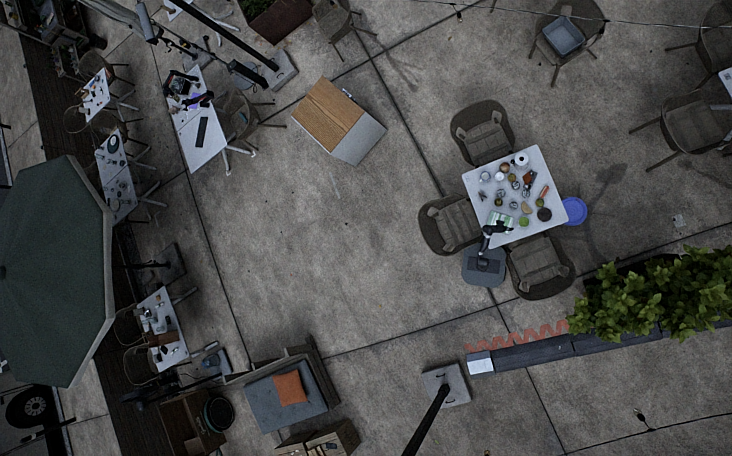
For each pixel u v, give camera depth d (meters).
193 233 6.148
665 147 3.745
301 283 5.310
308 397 4.733
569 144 4.125
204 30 6.408
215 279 5.908
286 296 5.390
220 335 5.813
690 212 3.626
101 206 3.926
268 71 5.621
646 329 2.654
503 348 4.256
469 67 4.608
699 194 3.604
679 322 2.440
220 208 5.952
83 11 8.040
